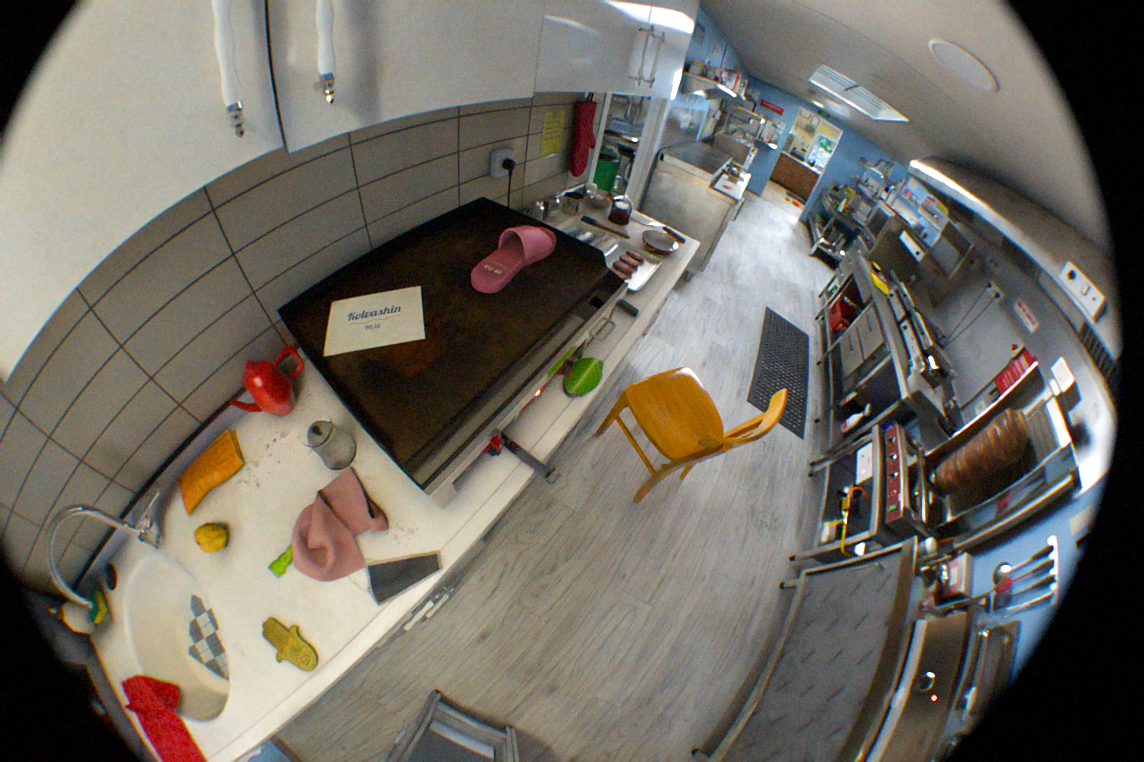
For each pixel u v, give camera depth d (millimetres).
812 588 870
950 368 878
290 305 532
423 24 237
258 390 485
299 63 171
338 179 532
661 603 1092
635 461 1553
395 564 443
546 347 617
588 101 1025
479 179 884
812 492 1459
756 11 920
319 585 383
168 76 72
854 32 501
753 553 1237
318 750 366
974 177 528
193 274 351
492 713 716
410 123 586
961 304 982
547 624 1018
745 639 933
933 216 1082
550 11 342
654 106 1726
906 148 1620
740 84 2486
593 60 502
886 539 694
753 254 3253
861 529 1038
